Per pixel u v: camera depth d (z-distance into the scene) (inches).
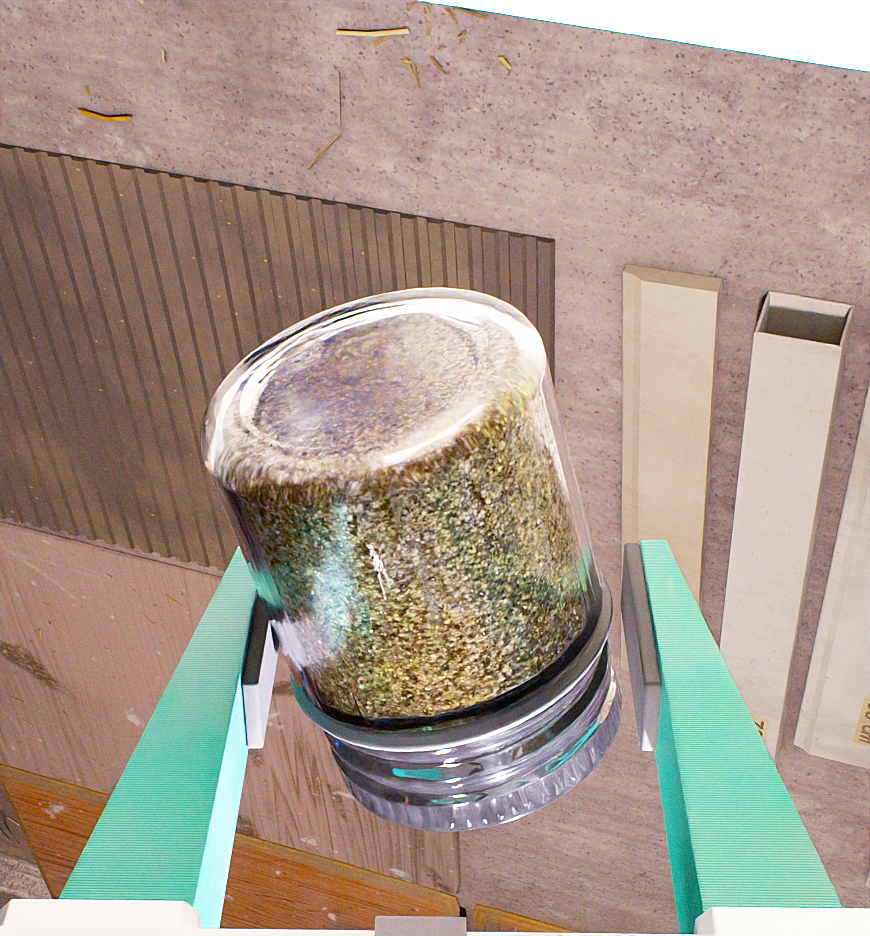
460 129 60.33
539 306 65.22
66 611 95.47
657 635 8.04
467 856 102.00
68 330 76.30
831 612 72.71
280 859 110.02
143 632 94.36
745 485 66.08
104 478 84.06
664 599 8.30
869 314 60.43
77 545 89.77
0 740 111.26
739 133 56.49
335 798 101.64
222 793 7.32
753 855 6.68
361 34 58.50
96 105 65.42
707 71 55.10
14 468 86.10
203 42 61.27
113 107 65.20
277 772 101.61
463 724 8.08
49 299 74.91
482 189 62.08
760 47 18.67
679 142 57.58
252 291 70.24
